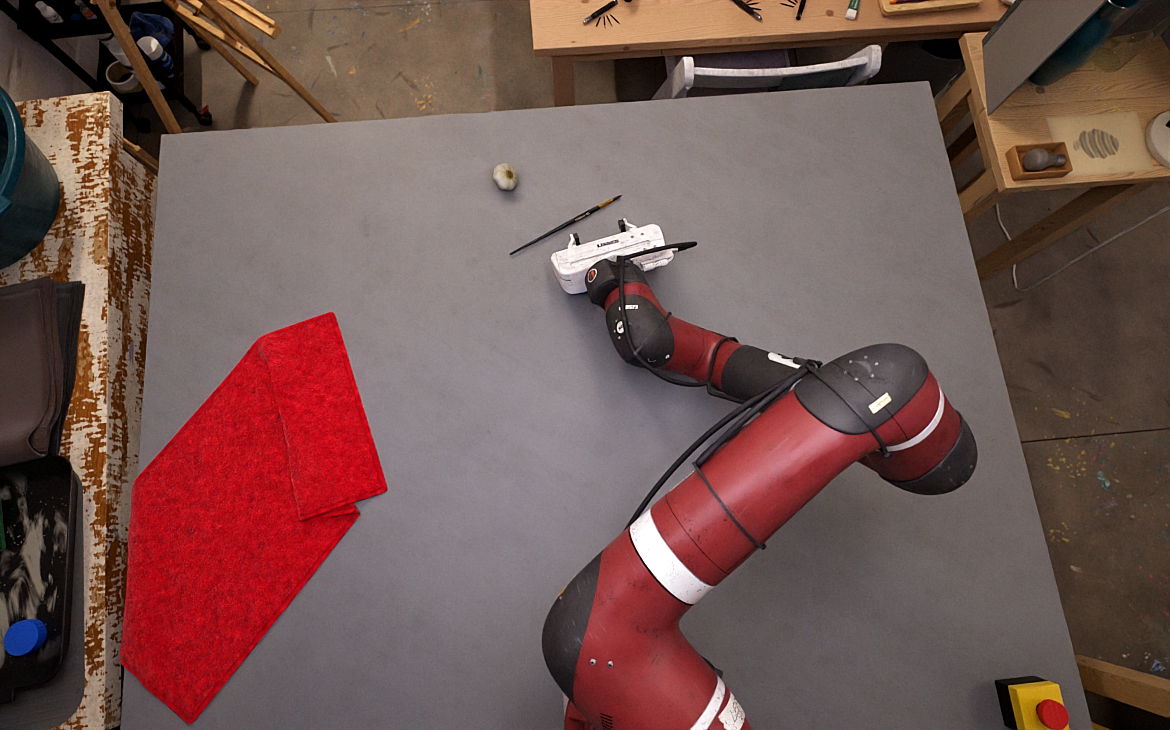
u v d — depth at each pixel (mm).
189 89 2187
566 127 1214
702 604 1017
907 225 1184
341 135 1198
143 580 997
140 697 965
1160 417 2001
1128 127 1387
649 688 623
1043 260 2118
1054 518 1918
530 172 1189
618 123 1219
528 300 1130
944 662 1006
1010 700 966
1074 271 2111
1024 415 1991
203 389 1078
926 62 1927
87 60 2024
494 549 1029
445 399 1084
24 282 1135
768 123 1227
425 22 2275
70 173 1223
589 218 1170
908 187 1202
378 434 1068
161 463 1043
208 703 963
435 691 977
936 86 2026
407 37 2259
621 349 944
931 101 1248
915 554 1044
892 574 1035
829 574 1033
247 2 2276
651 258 1059
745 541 615
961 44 1451
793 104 1238
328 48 2240
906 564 1040
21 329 1102
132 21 1996
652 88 2235
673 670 637
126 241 1248
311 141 1193
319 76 2212
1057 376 2024
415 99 2201
